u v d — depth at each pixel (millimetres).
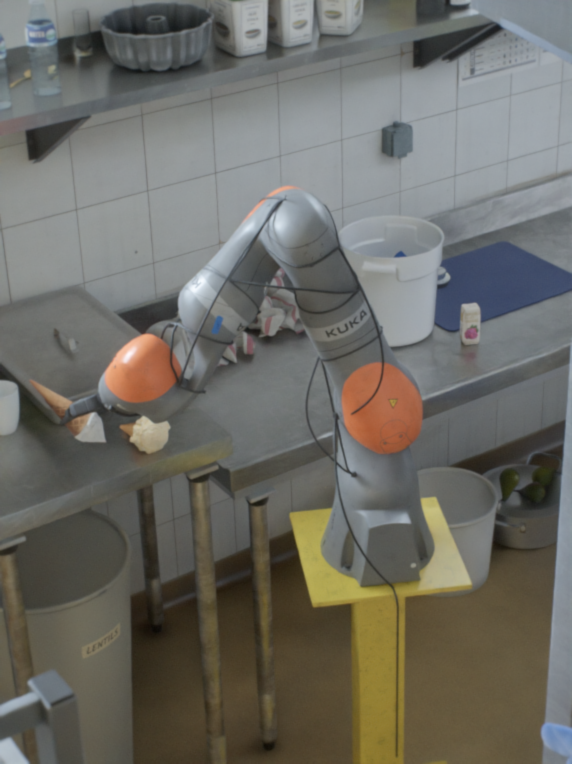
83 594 3404
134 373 2803
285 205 2792
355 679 3410
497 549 4678
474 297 4159
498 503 4429
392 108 4207
